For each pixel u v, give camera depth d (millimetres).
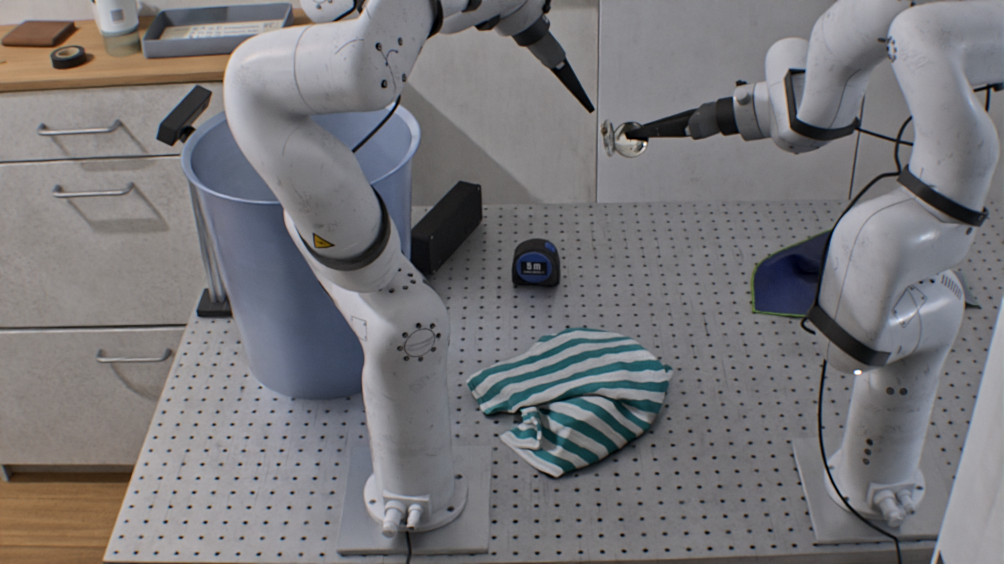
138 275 2181
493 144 2343
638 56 2219
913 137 2321
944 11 1092
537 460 1482
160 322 2243
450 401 1587
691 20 2179
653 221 1956
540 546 1368
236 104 1087
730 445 1504
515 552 1364
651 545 1366
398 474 1347
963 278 1784
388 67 1059
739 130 1556
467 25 1397
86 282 2189
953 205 1133
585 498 1432
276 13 2108
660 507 1416
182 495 1443
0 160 2037
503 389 1558
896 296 1215
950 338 1256
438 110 2300
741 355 1657
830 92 1339
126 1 1961
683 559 1348
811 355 1653
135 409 2366
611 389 1515
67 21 2118
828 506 1396
